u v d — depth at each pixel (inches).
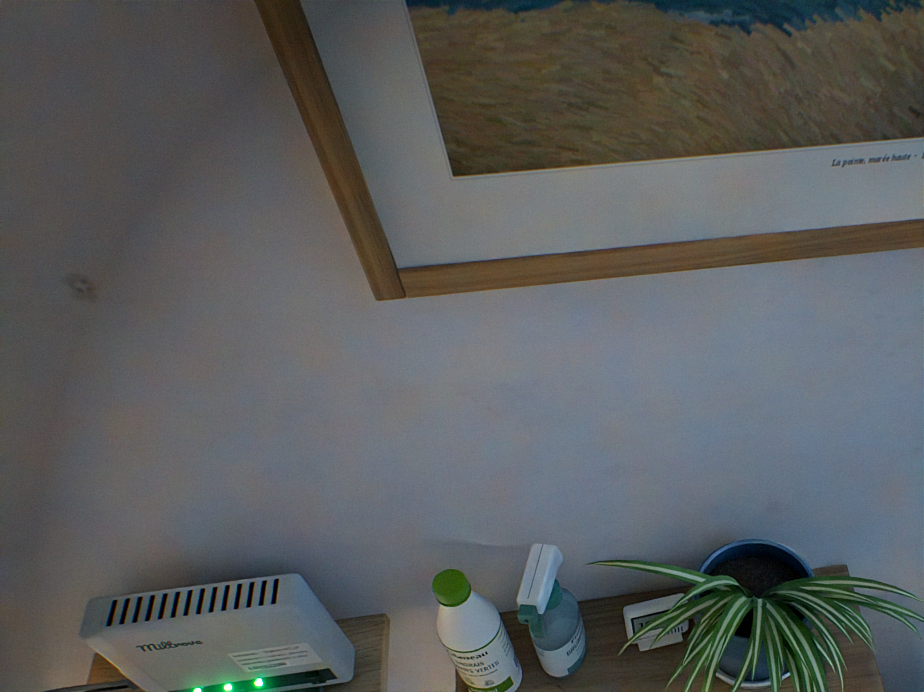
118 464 28.03
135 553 31.77
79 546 30.94
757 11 19.42
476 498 32.54
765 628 32.49
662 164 22.08
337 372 26.48
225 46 18.65
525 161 21.38
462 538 34.43
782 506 36.42
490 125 20.49
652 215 23.25
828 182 23.34
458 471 31.13
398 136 20.33
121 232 21.66
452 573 31.00
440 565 35.68
